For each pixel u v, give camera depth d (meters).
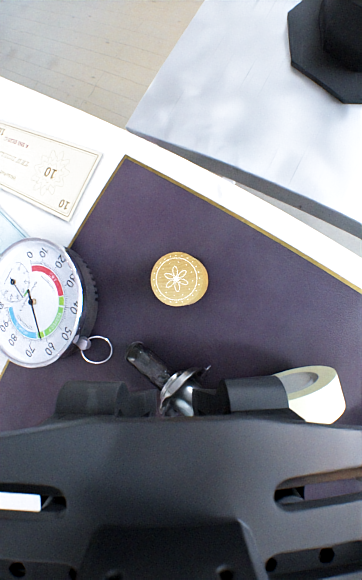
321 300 0.184
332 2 0.244
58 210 0.238
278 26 0.322
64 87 1.205
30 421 0.228
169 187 0.217
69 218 0.234
